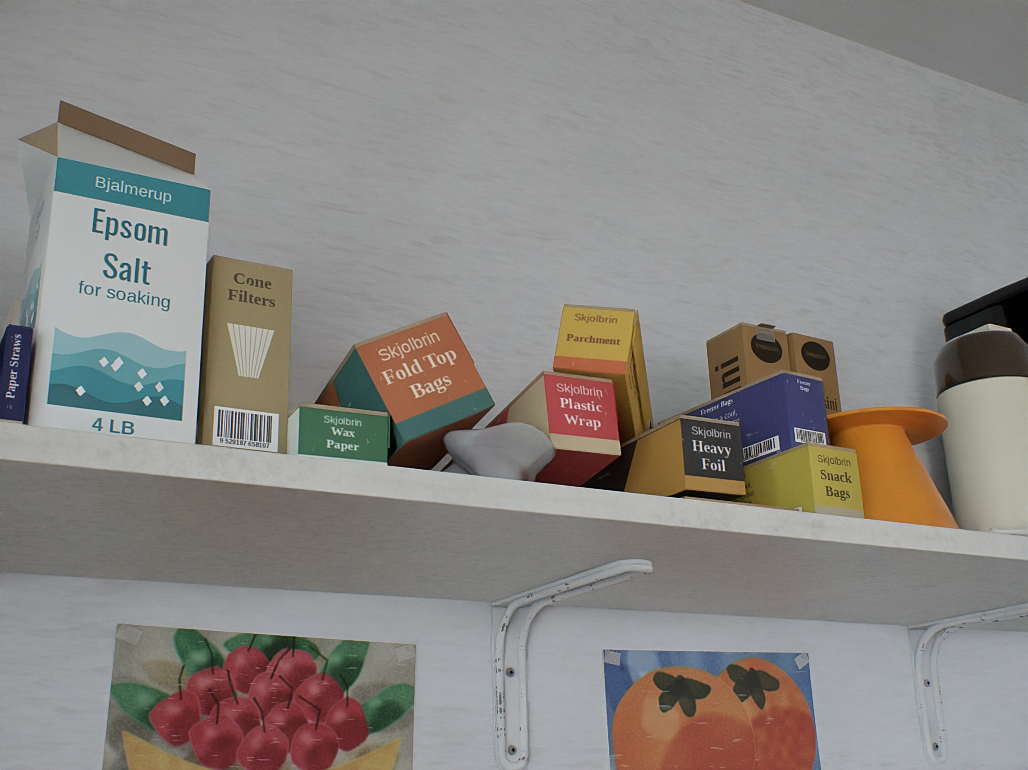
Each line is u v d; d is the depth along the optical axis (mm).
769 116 1395
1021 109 1654
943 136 1546
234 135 1048
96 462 607
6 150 945
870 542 847
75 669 852
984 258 1508
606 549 832
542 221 1184
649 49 1333
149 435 653
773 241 1333
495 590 973
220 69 1062
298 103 1090
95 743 844
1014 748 1271
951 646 1272
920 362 1389
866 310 1371
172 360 673
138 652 874
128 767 847
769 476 901
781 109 1409
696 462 816
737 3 1430
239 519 717
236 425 694
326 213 1068
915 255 1444
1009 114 1635
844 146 1443
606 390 812
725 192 1320
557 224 1192
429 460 817
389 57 1156
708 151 1327
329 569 870
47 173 697
